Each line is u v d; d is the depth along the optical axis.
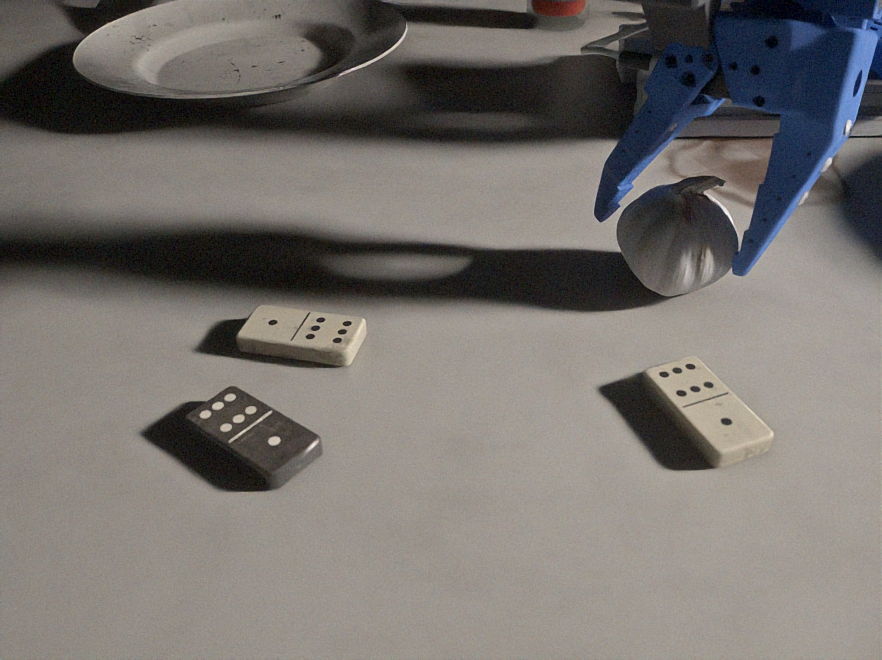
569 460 0.292
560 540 0.265
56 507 0.283
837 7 0.296
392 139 0.504
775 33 0.299
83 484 0.291
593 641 0.236
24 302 0.381
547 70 0.585
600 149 0.484
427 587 0.253
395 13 0.616
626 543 0.263
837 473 0.283
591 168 0.466
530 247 0.403
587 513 0.273
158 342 0.354
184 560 0.264
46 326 0.365
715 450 0.283
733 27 0.307
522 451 0.296
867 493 0.275
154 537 0.271
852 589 0.246
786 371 0.325
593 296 0.369
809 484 0.279
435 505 0.278
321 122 0.528
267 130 0.521
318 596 0.252
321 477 0.290
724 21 0.308
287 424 0.299
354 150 0.494
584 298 0.368
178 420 0.315
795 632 0.236
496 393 0.321
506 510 0.275
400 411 0.315
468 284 0.380
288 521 0.275
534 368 0.332
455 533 0.269
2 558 0.266
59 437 0.310
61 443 0.307
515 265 0.391
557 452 0.295
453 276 0.385
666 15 0.311
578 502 0.277
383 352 0.343
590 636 0.238
